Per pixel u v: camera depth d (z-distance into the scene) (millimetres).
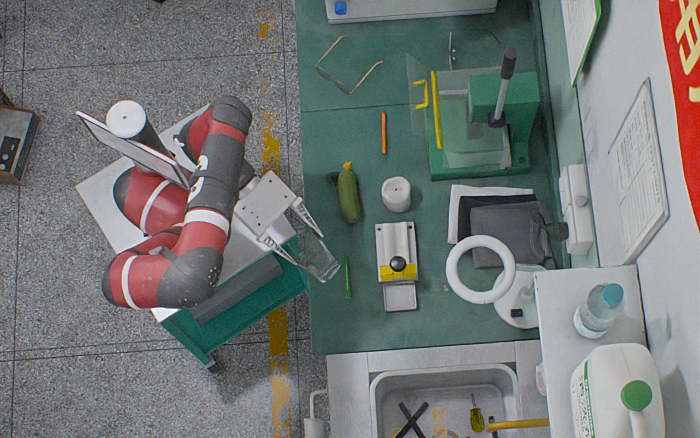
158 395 3349
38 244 3495
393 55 2795
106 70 3671
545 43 2708
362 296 2611
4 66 3680
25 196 3544
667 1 1478
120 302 1988
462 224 2627
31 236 3504
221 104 2160
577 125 2355
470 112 2487
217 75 3661
